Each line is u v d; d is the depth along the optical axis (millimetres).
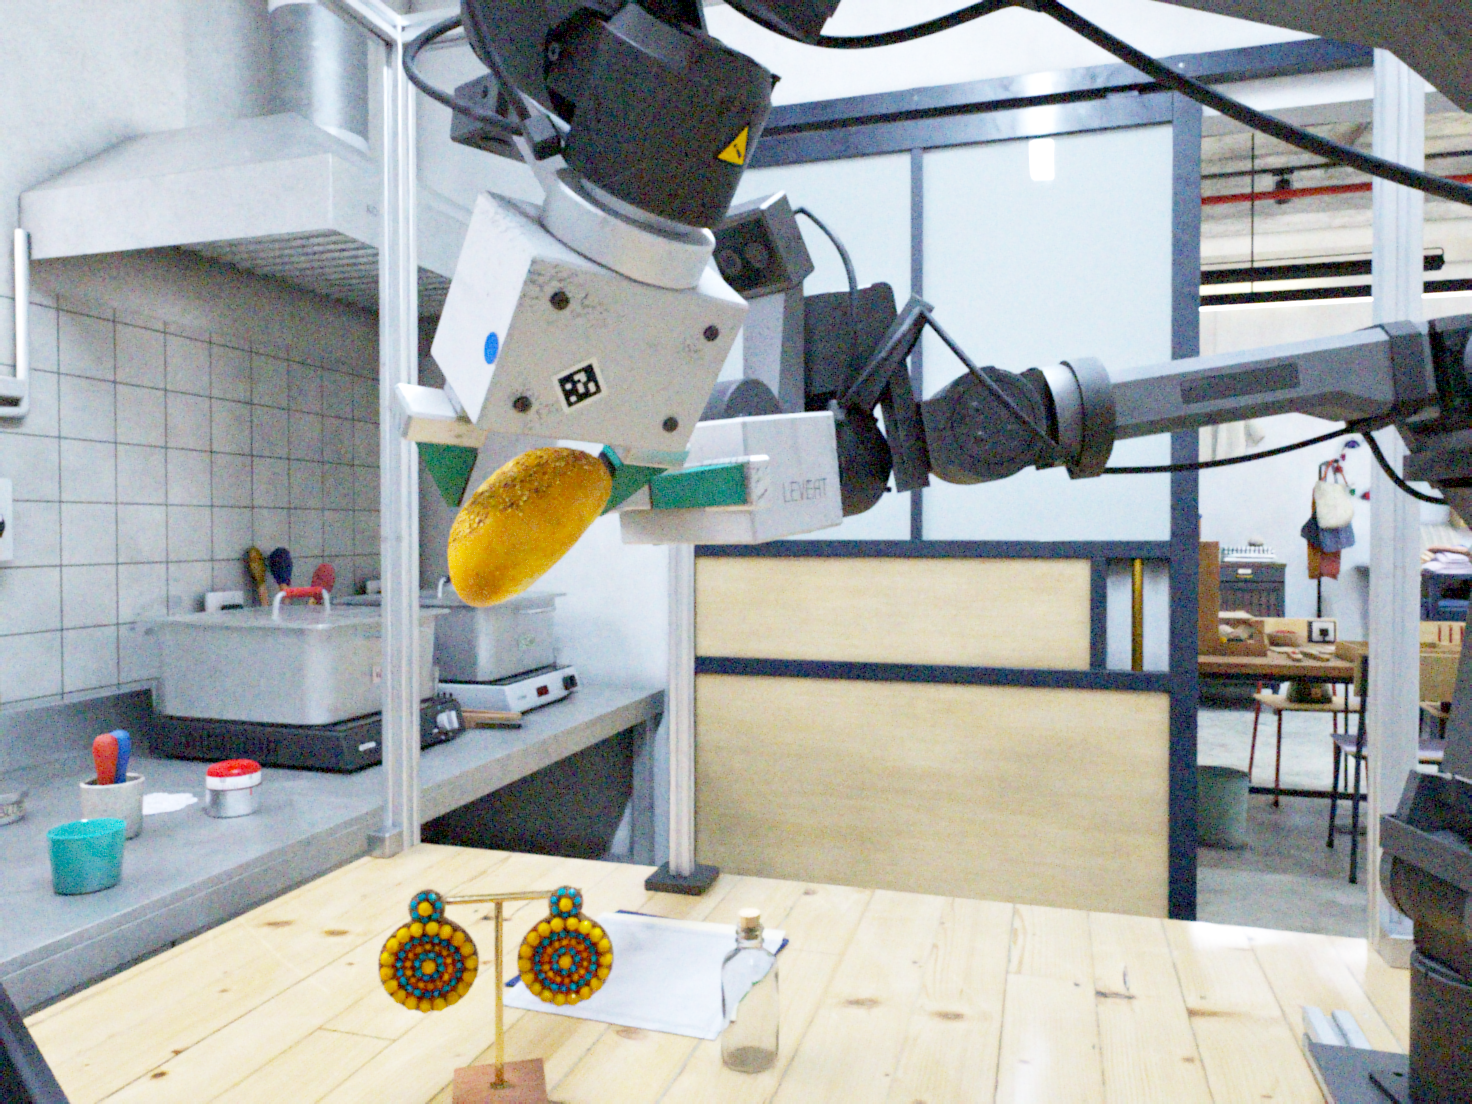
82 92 1628
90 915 939
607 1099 644
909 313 521
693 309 358
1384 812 861
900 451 536
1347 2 223
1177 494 1937
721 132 318
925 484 529
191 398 1830
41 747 1541
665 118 312
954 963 845
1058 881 2022
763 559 2187
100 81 1659
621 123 315
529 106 391
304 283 2026
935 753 2088
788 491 453
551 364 344
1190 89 271
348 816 1263
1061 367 538
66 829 1027
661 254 335
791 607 2171
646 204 325
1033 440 517
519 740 1718
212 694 1545
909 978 817
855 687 2134
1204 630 4177
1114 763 1989
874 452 528
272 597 2023
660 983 799
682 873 1025
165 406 1776
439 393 368
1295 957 856
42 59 1564
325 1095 649
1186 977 818
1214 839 4008
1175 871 1949
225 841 1162
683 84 307
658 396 375
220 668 1537
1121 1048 706
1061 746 2017
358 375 2272
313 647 1488
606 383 360
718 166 326
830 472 476
